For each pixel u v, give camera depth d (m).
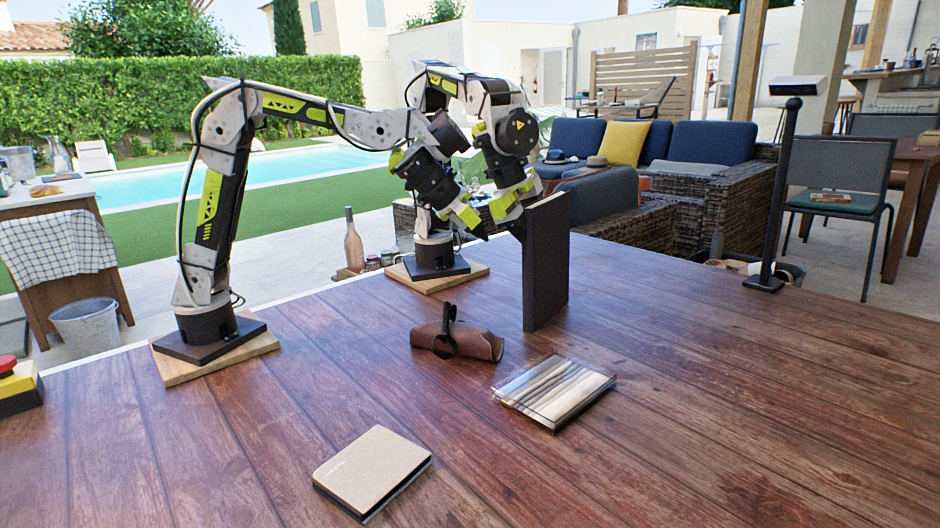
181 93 11.873
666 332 0.869
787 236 3.232
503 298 1.043
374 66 15.425
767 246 0.992
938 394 0.669
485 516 0.524
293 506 0.552
